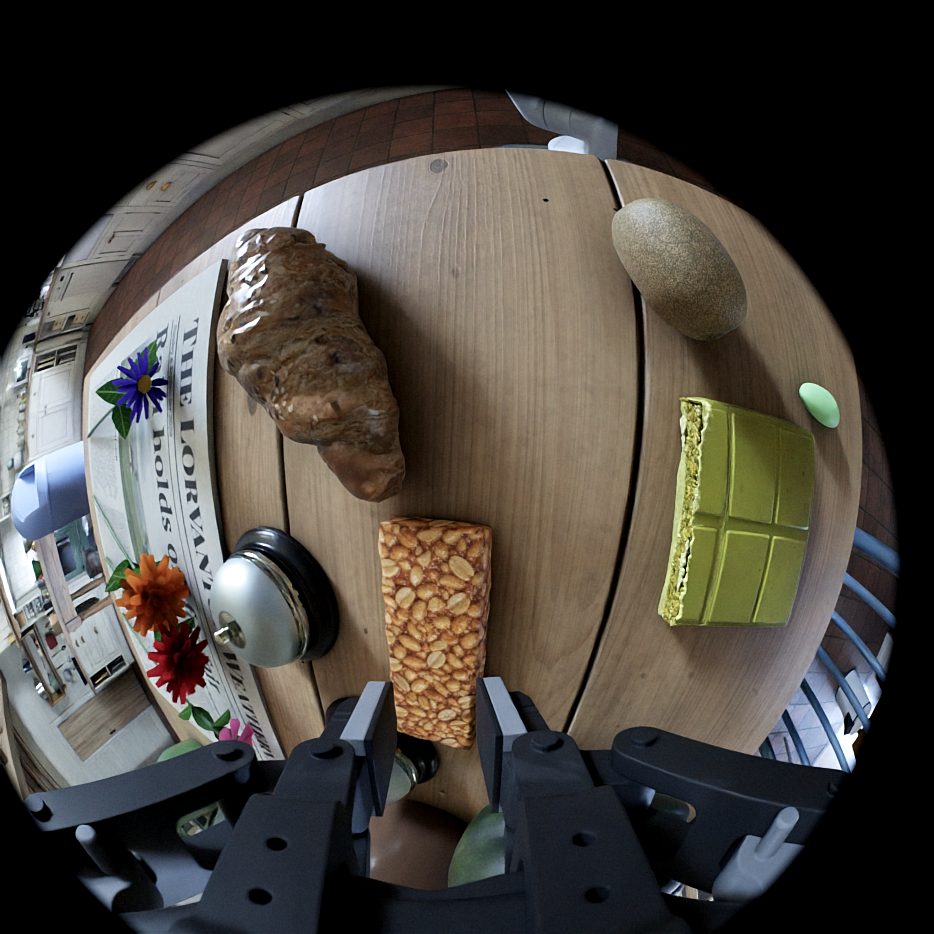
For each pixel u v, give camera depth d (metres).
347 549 0.165
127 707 3.508
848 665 0.444
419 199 0.087
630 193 0.053
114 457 0.244
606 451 0.108
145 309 0.166
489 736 0.071
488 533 0.128
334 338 0.097
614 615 0.127
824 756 0.519
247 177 0.619
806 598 0.082
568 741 0.055
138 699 3.750
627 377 0.095
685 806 0.096
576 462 0.113
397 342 0.120
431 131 0.404
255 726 0.286
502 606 0.145
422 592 0.140
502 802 0.060
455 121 0.347
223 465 0.179
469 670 0.146
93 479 0.302
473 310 0.105
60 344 1.250
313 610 0.174
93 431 0.254
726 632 0.108
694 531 0.090
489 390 0.115
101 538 0.347
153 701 3.771
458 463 0.130
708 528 0.088
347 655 0.193
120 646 3.100
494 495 0.129
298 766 0.050
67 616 1.364
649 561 0.115
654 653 0.125
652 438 0.099
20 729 1.121
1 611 1.193
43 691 1.820
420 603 0.142
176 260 0.940
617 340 0.091
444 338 0.113
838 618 0.174
